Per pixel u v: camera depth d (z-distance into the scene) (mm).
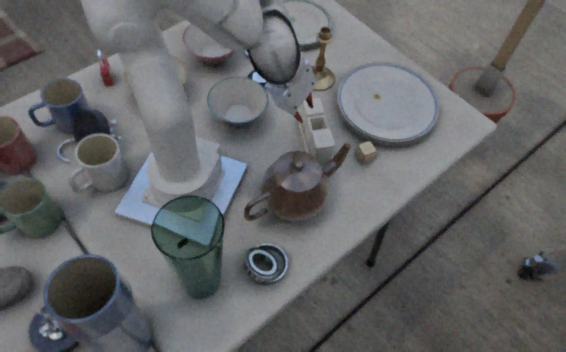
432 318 1692
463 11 2547
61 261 945
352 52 1293
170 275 943
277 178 933
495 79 1737
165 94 793
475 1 2594
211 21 664
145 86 805
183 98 813
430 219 1895
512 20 2532
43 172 1044
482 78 1776
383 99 1190
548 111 2224
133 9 611
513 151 2094
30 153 1029
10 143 967
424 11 2531
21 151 1001
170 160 879
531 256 1842
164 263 955
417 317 1690
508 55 1659
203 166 971
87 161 1018
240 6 675
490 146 2100
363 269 1768
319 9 1345
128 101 1158
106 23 612
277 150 1113
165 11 2405
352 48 1301
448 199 1948
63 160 1060
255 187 1058
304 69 842
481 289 1760
